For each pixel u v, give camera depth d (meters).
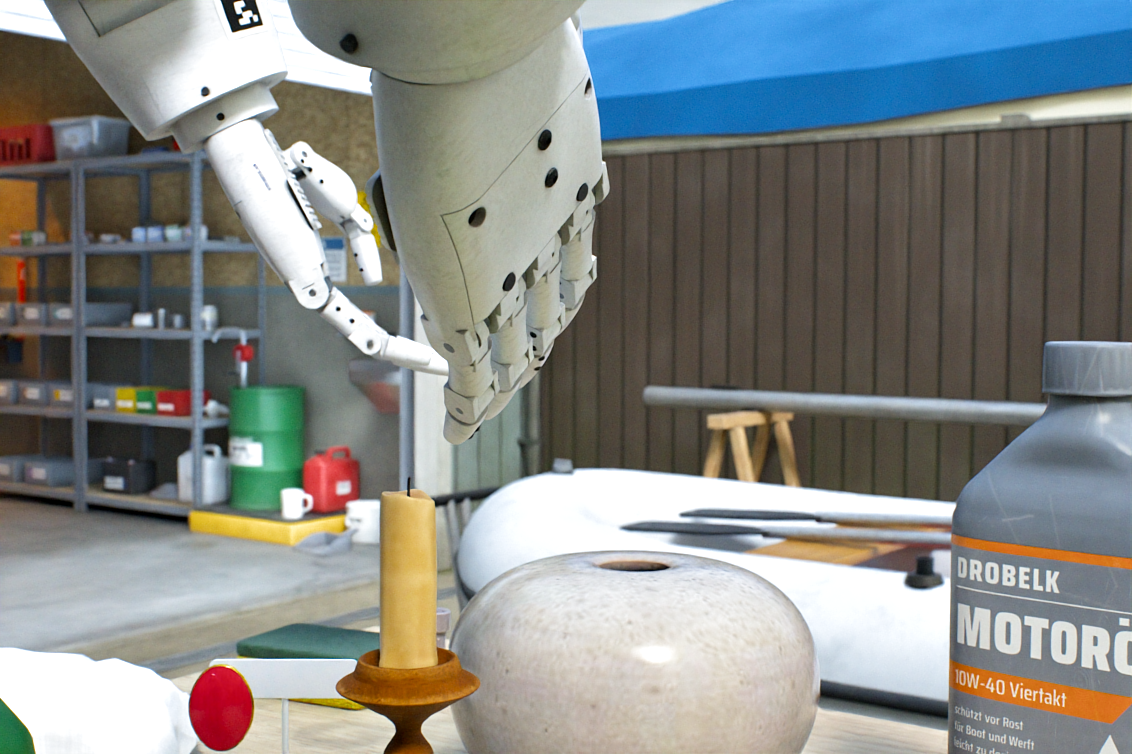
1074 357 0.590
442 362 0.745
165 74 0.692
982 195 5.315
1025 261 5.231
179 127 0.712
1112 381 0.586
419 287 0.396
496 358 0.453
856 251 5.615
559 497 3.302
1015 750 0.602
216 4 0.693
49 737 0.669
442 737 0.791
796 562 2.672
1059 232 5.156
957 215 5.373
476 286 0.392
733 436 5.344
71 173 7.580
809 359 5.749
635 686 0.567
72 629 4.907
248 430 6.910
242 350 7.034
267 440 6.917
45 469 7.864
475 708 0.600
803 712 0.605
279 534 6.646
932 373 5.451
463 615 0.637
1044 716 0.592
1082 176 5.103
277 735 0.793
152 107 0.697
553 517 3.093
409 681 0.391
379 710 0.393
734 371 5.950
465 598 3.150
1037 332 5.214
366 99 6.941
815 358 5.734
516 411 6.429
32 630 4.889
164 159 7.141
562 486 3.423
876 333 5.579
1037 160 5.193
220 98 0.704
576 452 6.434
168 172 7.804
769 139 5.813
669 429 6.144
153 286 7.922
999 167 5.275
